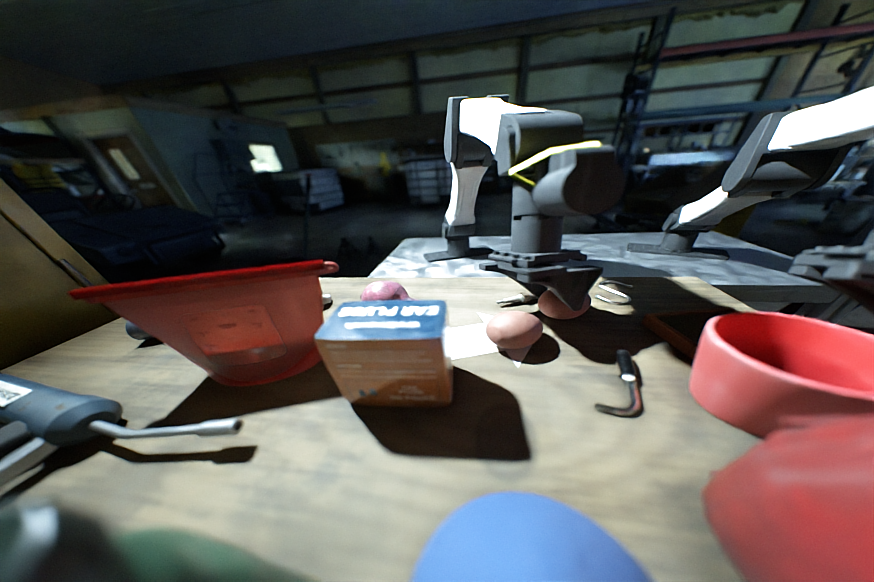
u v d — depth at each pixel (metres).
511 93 6.437
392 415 0.261
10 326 0.457
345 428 0.252
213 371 0.310
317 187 6.063
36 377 0.351
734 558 0.139
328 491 0.203
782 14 5.154
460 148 0.480
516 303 0.442
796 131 0.334
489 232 3.706
